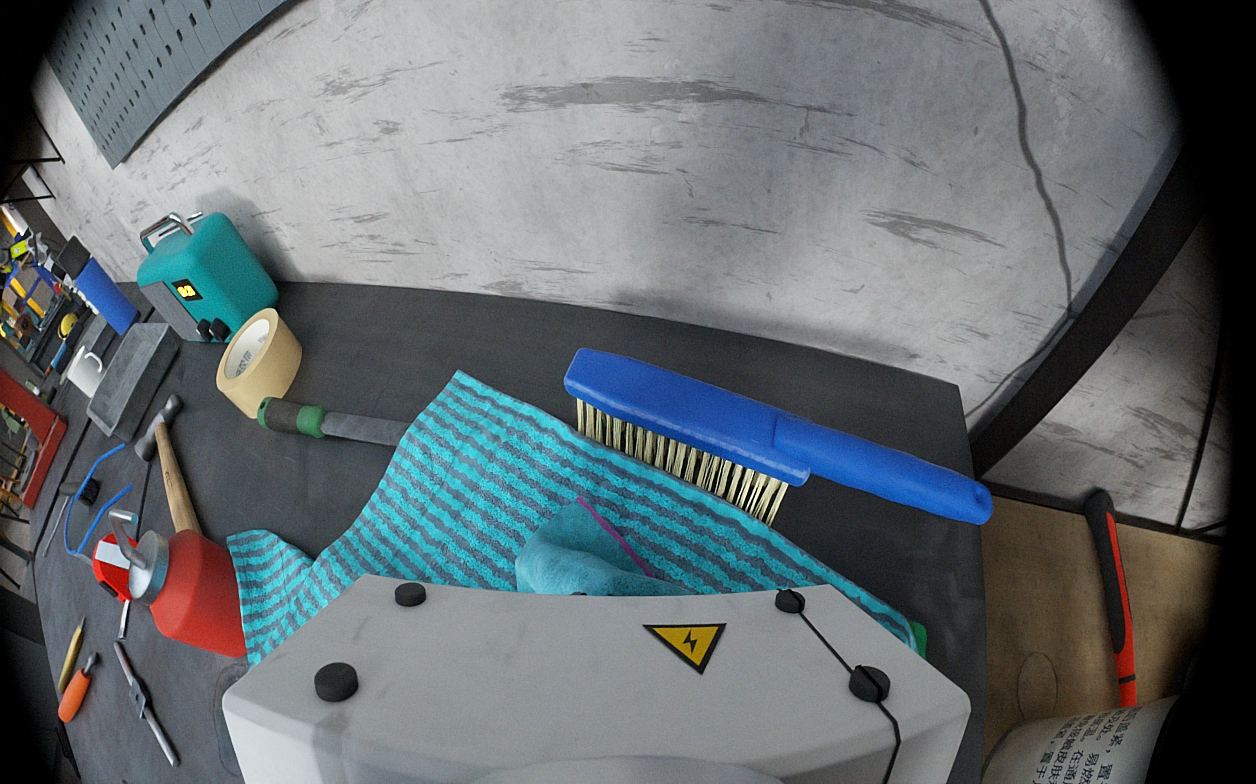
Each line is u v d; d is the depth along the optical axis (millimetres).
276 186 350
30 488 392
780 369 311
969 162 163
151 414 424
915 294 243
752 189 238
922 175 184
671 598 75
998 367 250
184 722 212
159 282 333
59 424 481
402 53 221
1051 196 145
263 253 462
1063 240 156
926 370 287
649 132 232
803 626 63
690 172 244
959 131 155
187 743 203
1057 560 281
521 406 317
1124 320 125
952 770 156
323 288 461
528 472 292
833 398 292
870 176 200
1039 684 233
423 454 304
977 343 245
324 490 313
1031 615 267
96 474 391
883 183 199
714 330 338
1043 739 173
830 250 249
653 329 346
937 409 272
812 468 208
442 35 208
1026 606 273
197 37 188
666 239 291
